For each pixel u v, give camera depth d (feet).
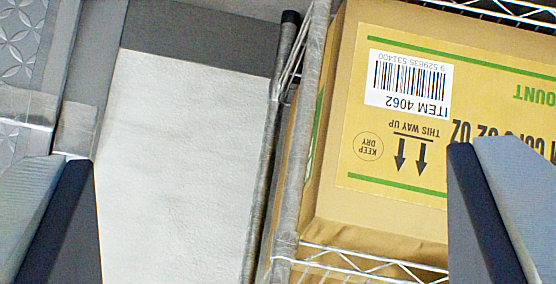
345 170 6.873
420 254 6.998
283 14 8.570
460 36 7.221
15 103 7.908
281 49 8.479
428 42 7.176
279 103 8.358
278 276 6.574
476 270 0.337
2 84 7.938
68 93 8.345
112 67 8.439
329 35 7.459
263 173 8.198
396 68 7.098
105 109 8.348
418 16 7.216
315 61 6.960
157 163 8.324
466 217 0.353
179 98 8.478
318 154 7.025
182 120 8.435
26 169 0.386
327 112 7.030
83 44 8.461
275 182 8.390
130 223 8.180
